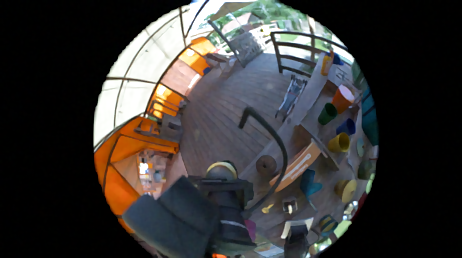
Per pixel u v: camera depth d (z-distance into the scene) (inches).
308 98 11.40
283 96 42.71
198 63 108.25
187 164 79.07
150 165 114.43
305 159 7.43
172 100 126.97
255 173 14.44
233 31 100.85
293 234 4.45
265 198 3.14
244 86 61.85
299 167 7.62
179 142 98.27
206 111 80.77
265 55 59.94
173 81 126.40
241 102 58.91
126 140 28.85
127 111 32.23
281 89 44.14
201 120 81.50
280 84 45.41
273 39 19.65
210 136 67.42
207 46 86.77
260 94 51.93
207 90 95.91
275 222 9.11
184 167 81.91
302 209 7.72
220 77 88.73
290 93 35.03
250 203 13.09
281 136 13.54
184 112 122.11
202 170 63.94
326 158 7.09
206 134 70.98
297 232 4.46
